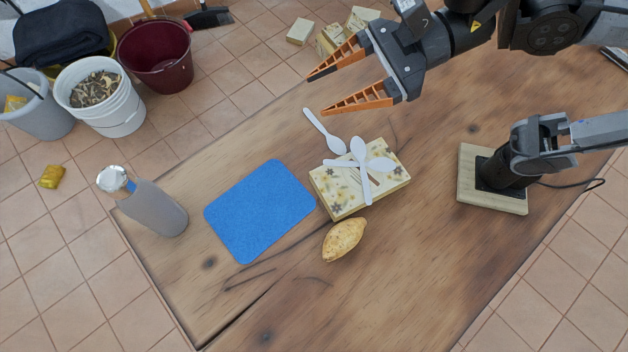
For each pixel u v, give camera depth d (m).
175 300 0.569
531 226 0.629
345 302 0.569
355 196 0.614
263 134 0.719
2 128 1.638
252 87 1.757
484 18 0.332
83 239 1.393
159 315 1.265
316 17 1.996
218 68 1.814
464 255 0.604
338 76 0.791
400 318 0.558
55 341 1.223
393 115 0.742
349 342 0.542
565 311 1.275
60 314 1.264
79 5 1.556
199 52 1.867
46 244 1.383
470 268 0.594
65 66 1.589
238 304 0.567
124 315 1.264
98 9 1.630
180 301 0.568
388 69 0.378
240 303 0.567
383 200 0.652
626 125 0.438
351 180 0.629
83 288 1.307
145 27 1.664
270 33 1.935
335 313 0.561
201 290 0.577
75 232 1.407
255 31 1.942
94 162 1.556
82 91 1.475
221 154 0.696
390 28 0.382
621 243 1.393
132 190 0.447
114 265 1.347
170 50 1.796
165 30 1.700
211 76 1.789
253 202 0.646
